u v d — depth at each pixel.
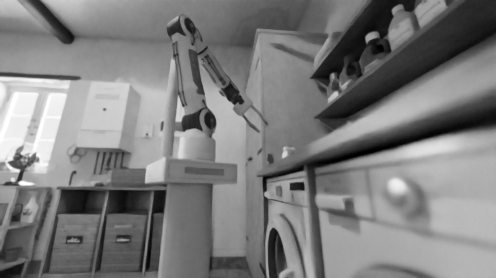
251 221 1.656
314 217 0.563
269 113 1.366
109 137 1.859
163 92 2.353
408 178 0.286
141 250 1.614
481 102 0.176
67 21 2.247
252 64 1.860
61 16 2.182
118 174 1.749
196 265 0.597
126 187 1.685
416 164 0.275
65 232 1.596
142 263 1.616
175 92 0.927
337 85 1.251
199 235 0.622
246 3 2.014
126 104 1.971
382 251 0.333
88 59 2.389
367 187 0.368
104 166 2.071
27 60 2.320
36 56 2.343
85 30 2.373
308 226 0.618
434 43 0.647
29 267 1.775
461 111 0.196
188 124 0.757
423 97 0.210
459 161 0.225
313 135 1.348
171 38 0.775
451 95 0.184
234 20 2.218
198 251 0.610
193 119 0.744
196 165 0.640
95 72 2.350
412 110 0.222
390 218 0.315
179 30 0.741
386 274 0.289
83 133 1.849
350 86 0.948
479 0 0.500
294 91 1.429
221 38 2.485
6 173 1.976
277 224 0.808
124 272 1.550
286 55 1.509
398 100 0.240
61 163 2.044
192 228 0.615
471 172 0.214
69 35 2.367
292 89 1.433
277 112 1.373
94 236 1.608
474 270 0.212
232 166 0.722
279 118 1.362
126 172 1.756
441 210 0.242
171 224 0.618
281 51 1.515
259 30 1.537
